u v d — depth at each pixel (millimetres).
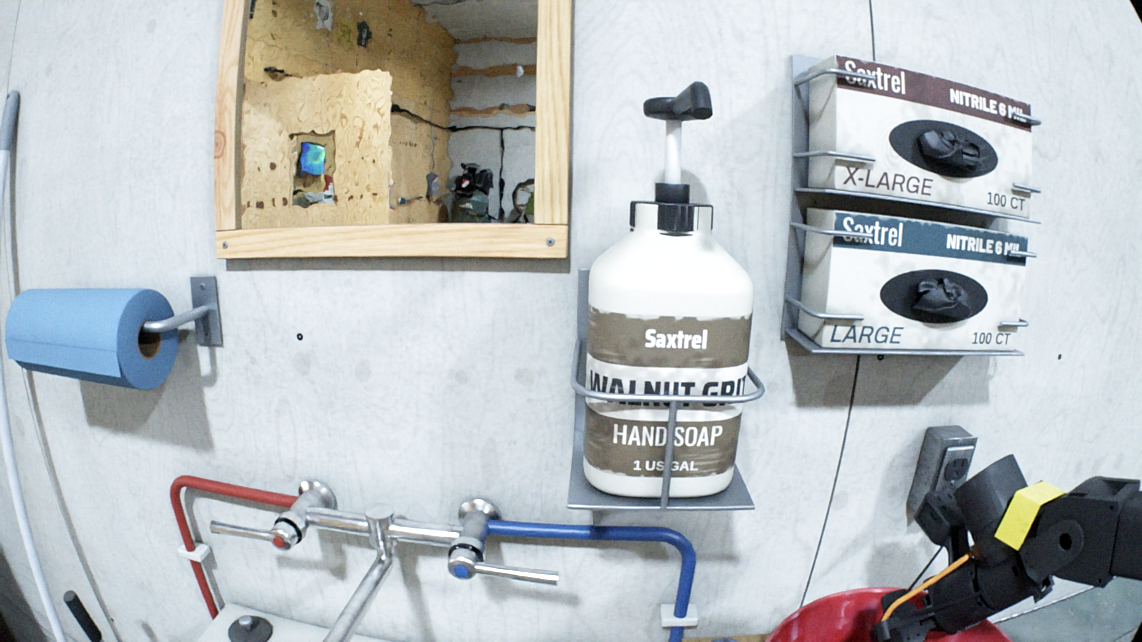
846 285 448
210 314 567
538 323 552
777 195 509
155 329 484
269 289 561
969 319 445
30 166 543
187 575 679
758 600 616
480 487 597
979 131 404
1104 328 506
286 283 558
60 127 528
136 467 638
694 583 613
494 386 569
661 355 405
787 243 519
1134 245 474
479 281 546
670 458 413
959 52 454
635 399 403
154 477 638
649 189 516
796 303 493
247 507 632
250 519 636
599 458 437
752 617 623
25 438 660
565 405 569
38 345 447
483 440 584
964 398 542
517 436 580
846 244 440
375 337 565
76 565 721
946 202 423
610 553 608
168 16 491
